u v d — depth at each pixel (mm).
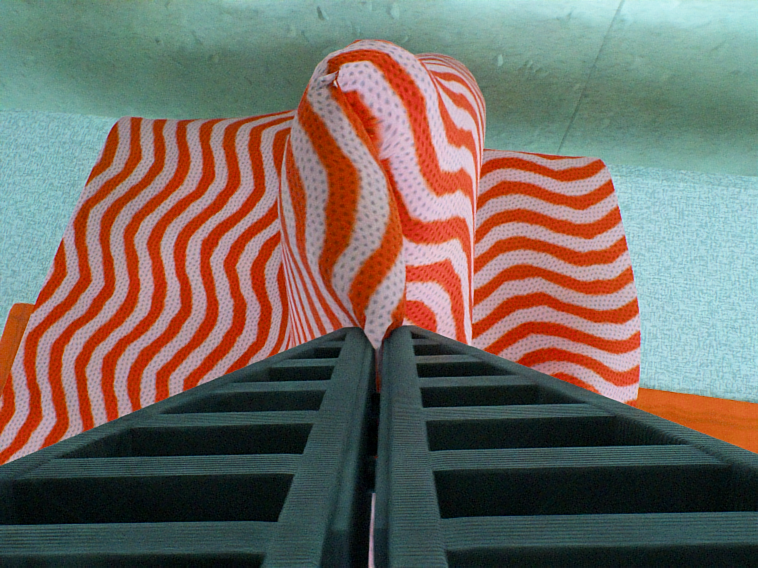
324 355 89
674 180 244
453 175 134
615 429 56
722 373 223
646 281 234
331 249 105
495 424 56
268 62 356
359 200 106
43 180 270
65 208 266
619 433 55
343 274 102
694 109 338
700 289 232
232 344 241
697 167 398
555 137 388
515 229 243
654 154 390
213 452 57
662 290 233
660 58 302
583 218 240
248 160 261
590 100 345
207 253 253
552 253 238
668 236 238
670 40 289
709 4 264
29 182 270
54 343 248
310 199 109
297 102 394
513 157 251
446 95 132
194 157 264
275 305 242
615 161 406
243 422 57
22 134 277
